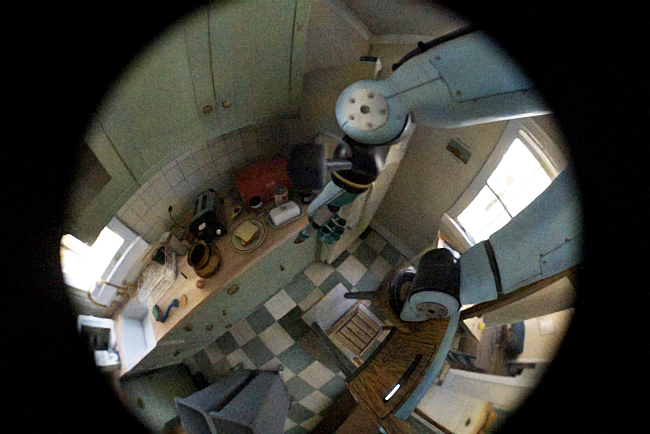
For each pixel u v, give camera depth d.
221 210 0.539
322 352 0.878
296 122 0.508
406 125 0.056
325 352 0.880
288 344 0.893
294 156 0.059
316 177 0.064
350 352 0.776
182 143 0.147
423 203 1.057
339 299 1.087
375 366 0.168
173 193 0.332
